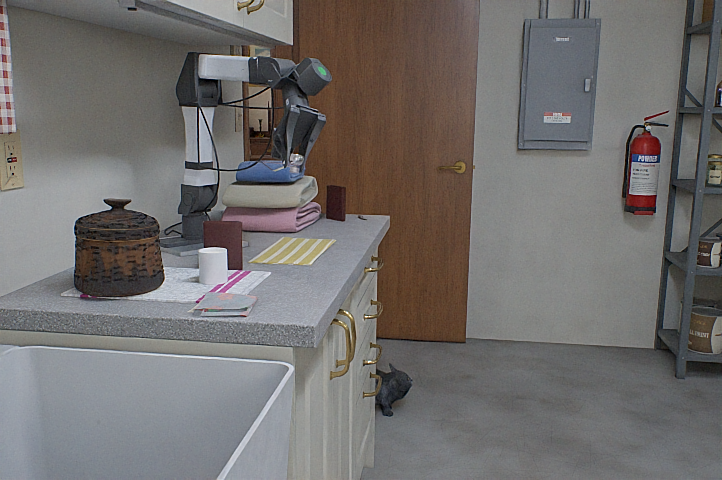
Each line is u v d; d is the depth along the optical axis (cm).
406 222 370.5
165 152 205.5
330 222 217.8
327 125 366.8
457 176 362.2
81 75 158.9
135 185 187.4
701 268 326.3
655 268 368.7
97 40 165.2
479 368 344.7
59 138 151.2
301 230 203.4
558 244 373.5
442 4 347.5
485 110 365.8
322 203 375.0
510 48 358.4
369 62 357.7
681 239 364.1
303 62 152.1
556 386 323.7
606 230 368.6
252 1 163.0
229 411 115.5
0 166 131.5
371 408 237.5
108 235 127.1
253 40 193.2
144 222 131.5
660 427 283.5
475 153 370.7
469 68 351.4
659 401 308.6
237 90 268.4
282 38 204.5
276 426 102.0
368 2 352.3
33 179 142.6
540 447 265.6
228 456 116.5
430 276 374.1
